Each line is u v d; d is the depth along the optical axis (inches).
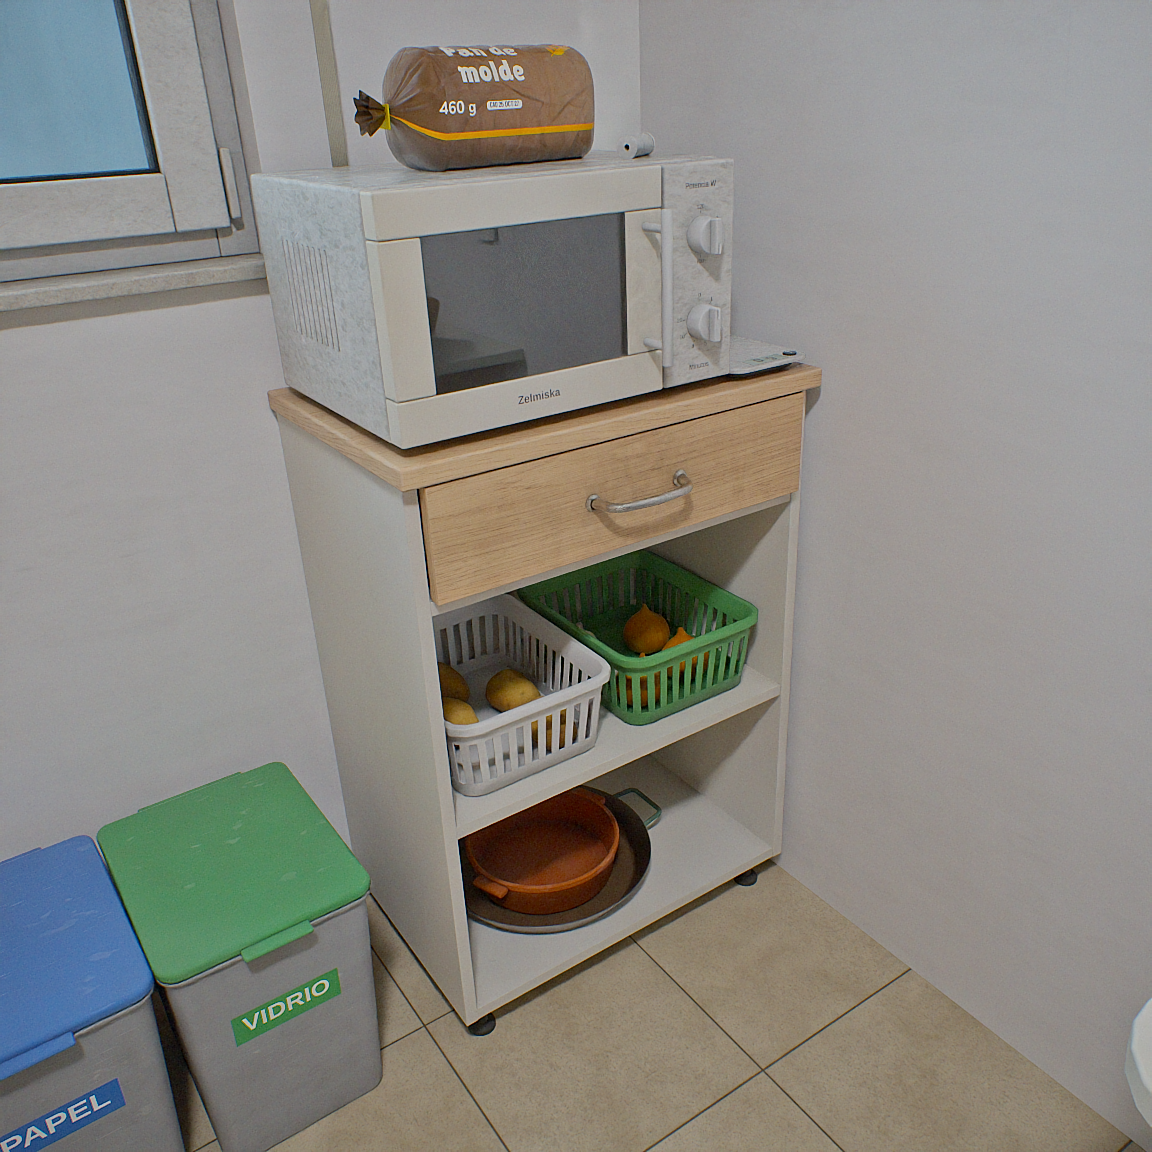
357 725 56.71
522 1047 56.60
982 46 41.49
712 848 65.92
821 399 53.92
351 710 56.88
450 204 38.84
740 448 51.11
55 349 46.74
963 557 49.15
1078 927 49.59
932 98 43.93
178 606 53.98
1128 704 44.12
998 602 48.19
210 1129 52.95
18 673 50.61
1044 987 52.42
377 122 42.64
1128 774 45.05
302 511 54.18
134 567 52.02
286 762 60.88
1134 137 37.68
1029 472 44.96
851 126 47.72
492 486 43.60
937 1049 55.49
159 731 55.75
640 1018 58.02
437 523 42.69
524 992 56.90
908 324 48.09
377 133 51.54
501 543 44.87
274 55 47.74
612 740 56.06
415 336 39.84
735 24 51.82
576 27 55.59
